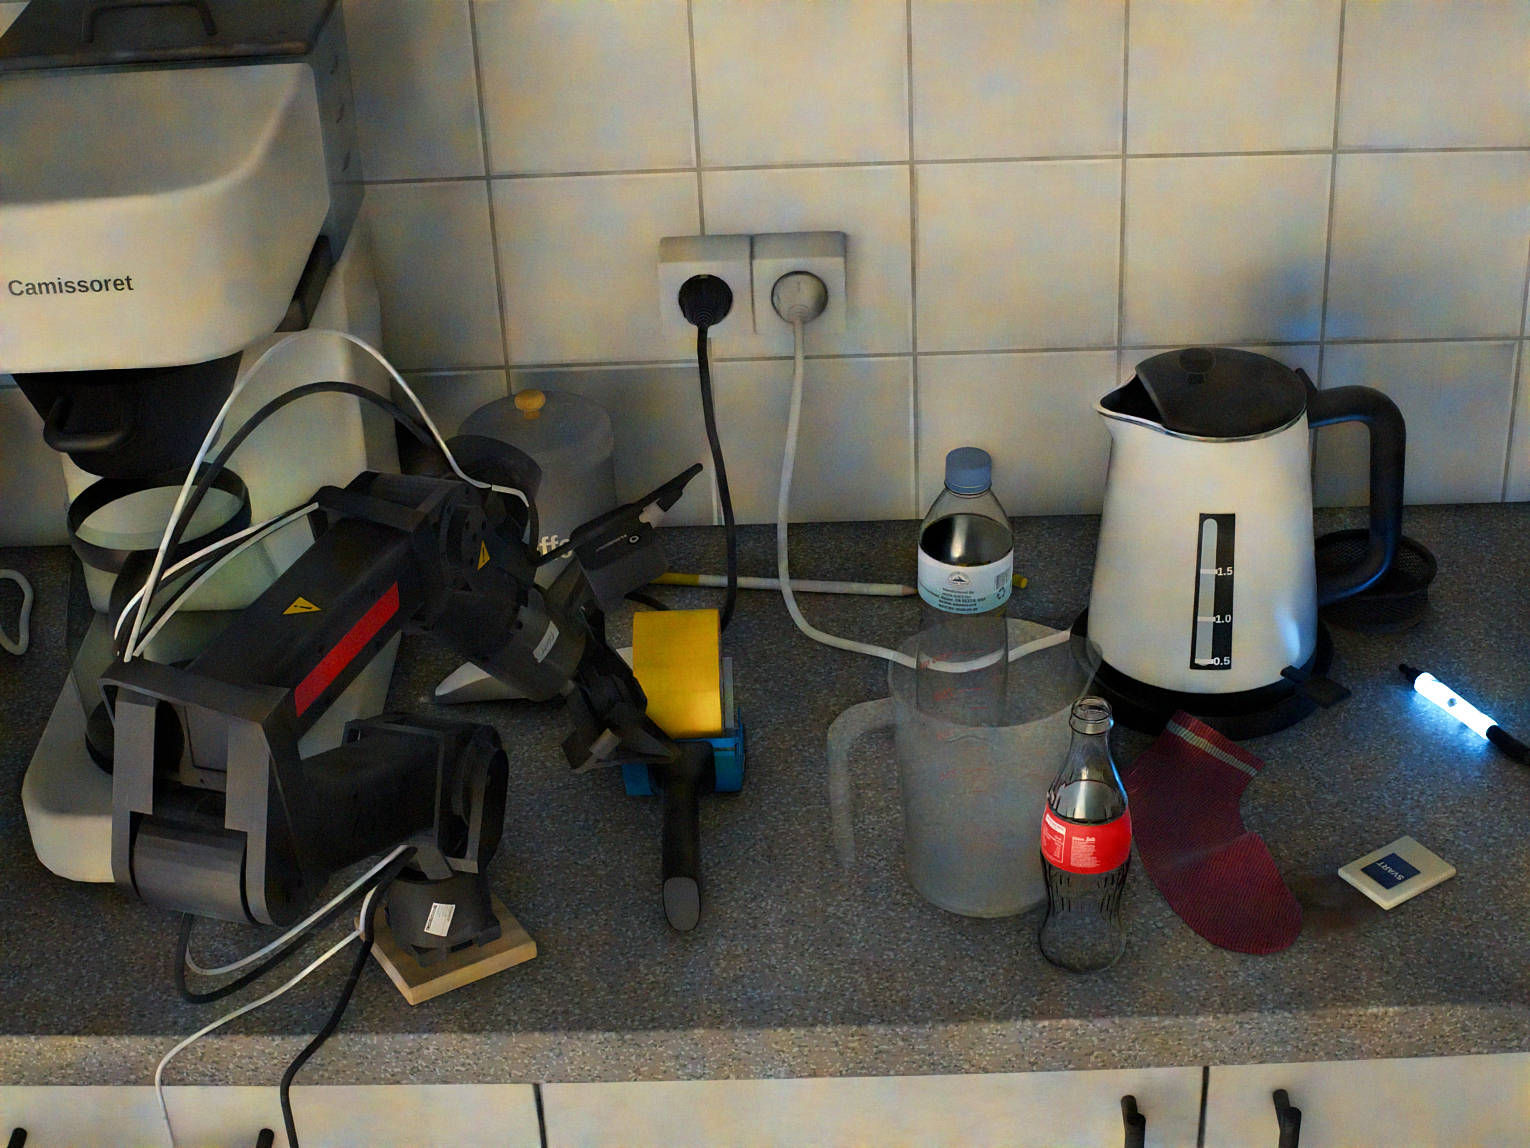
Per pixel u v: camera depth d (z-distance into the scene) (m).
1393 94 1.766
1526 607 1.806
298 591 1.303
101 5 1.544
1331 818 1.605
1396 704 1.710
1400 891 1.528
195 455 1.506
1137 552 1.656
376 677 1.708
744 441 1.915
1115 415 1.628
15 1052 1.479
